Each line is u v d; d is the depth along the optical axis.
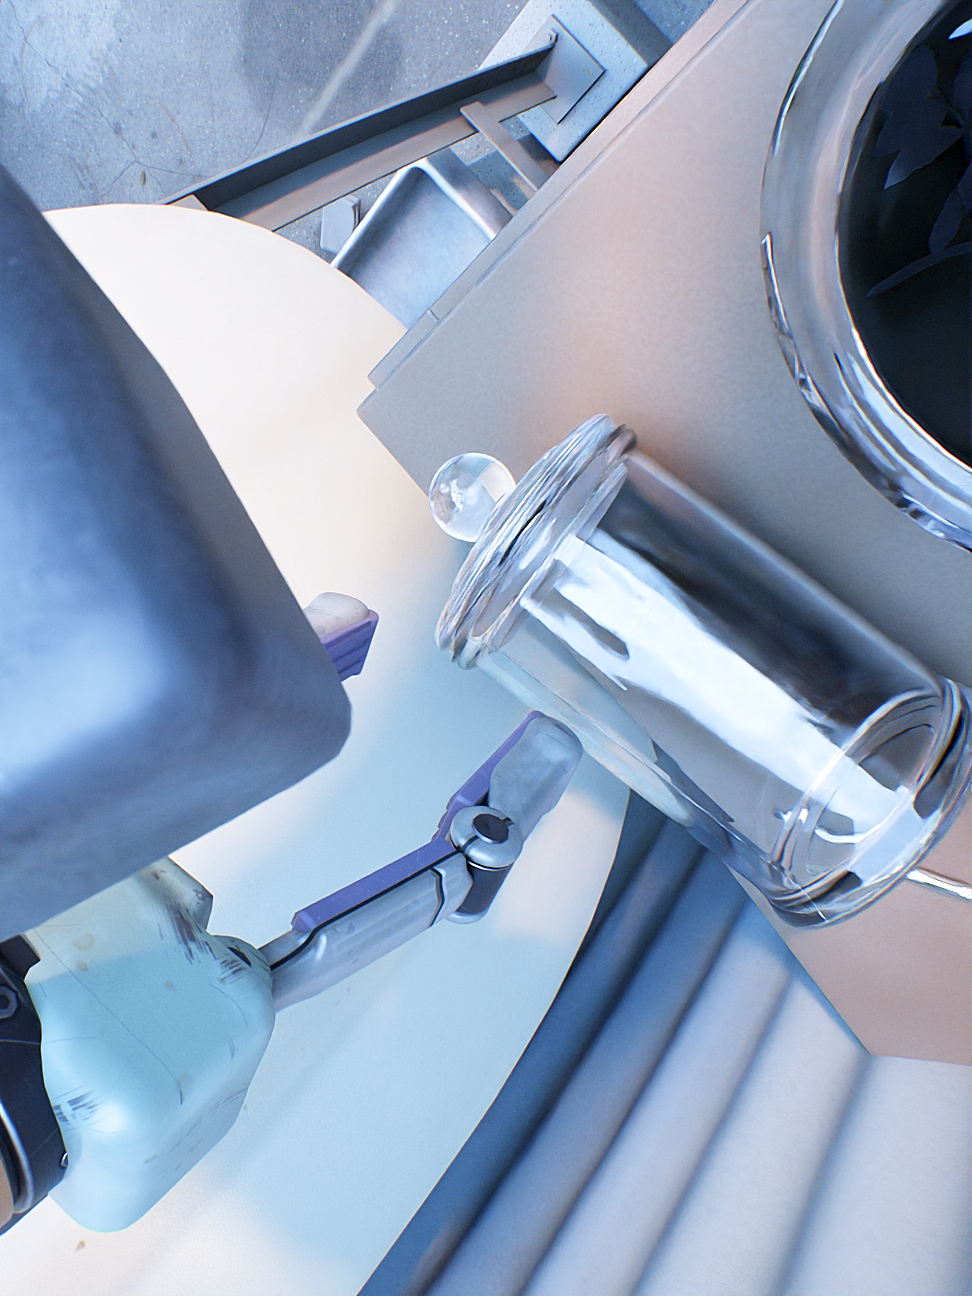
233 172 0.576
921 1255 0.291
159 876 0.109
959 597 0.210
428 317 0.290
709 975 0.488
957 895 0.258
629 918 0.612
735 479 0.239
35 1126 0.082
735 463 0.236
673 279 0.216
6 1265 0.283
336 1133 0.350
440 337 0.280
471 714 0.439
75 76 1.426
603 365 0.246
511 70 0.794
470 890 0.138
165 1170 0.091
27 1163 0.082
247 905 0.362
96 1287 0.293
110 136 1.467
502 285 0.253
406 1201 0.355
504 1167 0.496
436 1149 0.367
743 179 0.188
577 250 0.229
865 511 0.216
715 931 0.541
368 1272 0.340
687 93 0.184
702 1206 0.357
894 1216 0.303
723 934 0.532
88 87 1.423
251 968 0.100
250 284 0.470
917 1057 0.323
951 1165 0.308
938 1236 0.293
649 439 0.251
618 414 0.253
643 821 0.721
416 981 0.385
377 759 0.408
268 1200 0.330
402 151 0.711
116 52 1.332
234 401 0.439
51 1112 0.084
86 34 1.347
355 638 0.183
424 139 0.729
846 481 0.215
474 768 0.431
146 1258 0.304
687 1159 0.404
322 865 0.381
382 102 1.097
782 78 0.169
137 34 1.281
